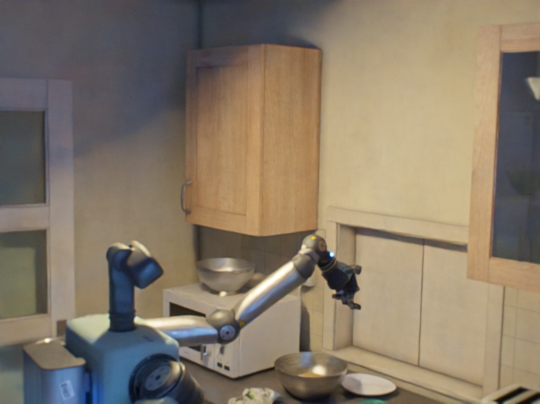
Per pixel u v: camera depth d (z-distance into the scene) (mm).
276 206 2812
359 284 2969
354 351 2950
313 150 2921
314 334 3024
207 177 2980
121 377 1591
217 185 2936
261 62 2692
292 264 2087
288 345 2924
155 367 1586
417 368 2766
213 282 2907
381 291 2888
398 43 2631
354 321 3002
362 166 2790
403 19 2608
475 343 2591
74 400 1591
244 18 3228
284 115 2794
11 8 2841
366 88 2751
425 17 2540
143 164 3319
